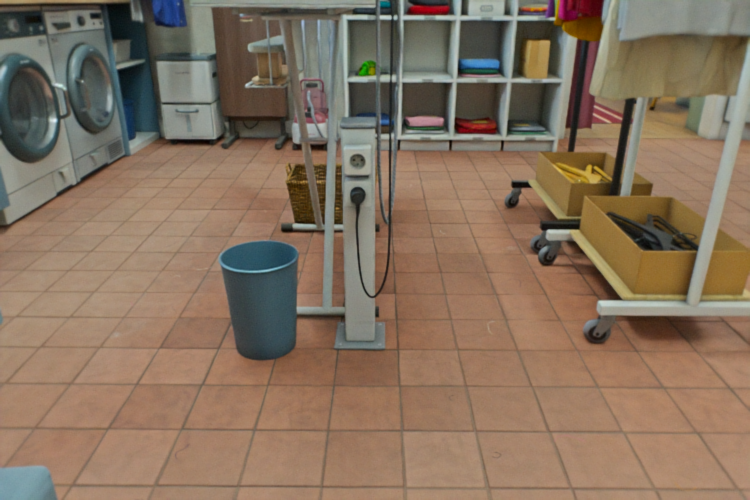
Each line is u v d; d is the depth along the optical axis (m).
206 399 1.388
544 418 1.332
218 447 1.240
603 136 4.081
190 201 2.746
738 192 2.910
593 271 2.053
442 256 2.168
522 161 3.453
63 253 2.183
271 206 2.686
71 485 1.145
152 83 3.866
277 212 2.611
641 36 1.482
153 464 1.193
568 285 1.950
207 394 1.406
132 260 2.126
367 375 1.481
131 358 1.546
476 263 2.113
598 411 1.353
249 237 2.335
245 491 1.129
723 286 1.577
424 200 2.782
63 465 1.191
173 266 2.079
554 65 3.644
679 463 1.202
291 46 1.552
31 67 2.494
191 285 1.941
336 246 2.252
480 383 1.451
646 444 1.253
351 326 1.589
